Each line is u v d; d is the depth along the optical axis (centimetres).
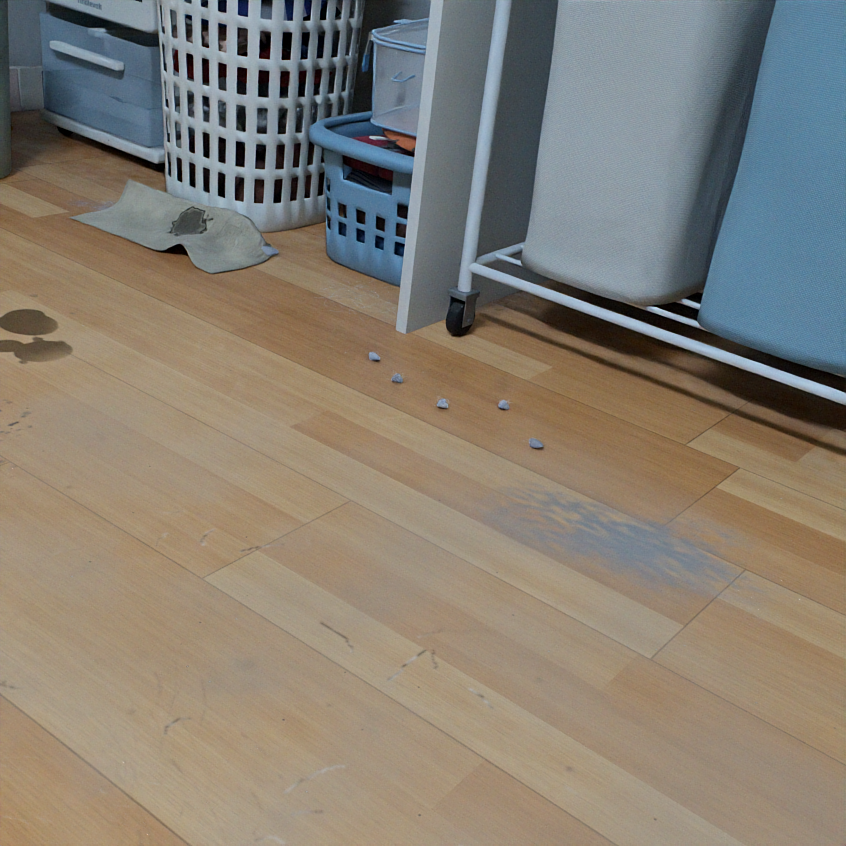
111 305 150.5
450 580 102.9
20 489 108.5
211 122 177.5
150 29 194.3
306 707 86.0
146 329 144.9
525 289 145.7
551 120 141.4
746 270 131.8
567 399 140.7
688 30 127.4
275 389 133.8
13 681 85.4
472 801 79.7
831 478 129.8
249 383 134.4
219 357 139.9
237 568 100.8
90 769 78.6
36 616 92.2
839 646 101.3
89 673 86.9
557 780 82.4
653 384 147.9
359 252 170.9
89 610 93.5
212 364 137.9
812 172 123.4
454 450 125.3
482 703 88.7
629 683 93.0
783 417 143.2
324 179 189.0
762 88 125.5
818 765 87.4
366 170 167.0
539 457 126.1
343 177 178.3
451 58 139.8
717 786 84.0
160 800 76.8
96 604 94.3
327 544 105.8
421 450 124.4
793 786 85.1
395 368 143.1
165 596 96.2
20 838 73.2
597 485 121.9
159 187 199.7
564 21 136.8
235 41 169.7
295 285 165.1
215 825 75.4
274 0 167.1
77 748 80.1
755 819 81.7
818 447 136.6
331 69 194.9
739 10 128.9
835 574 111.7
